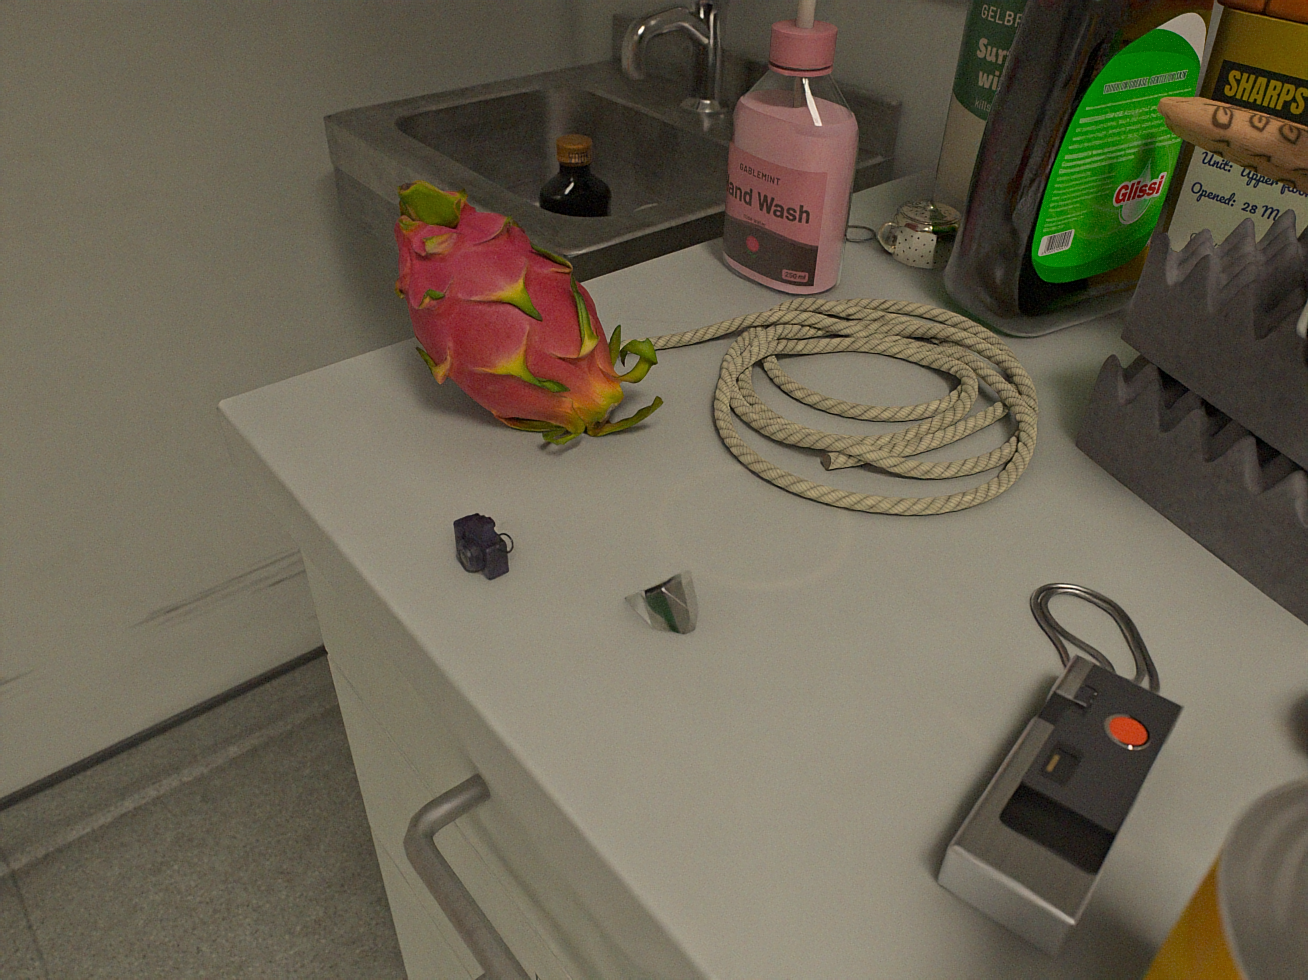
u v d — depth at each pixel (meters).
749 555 0.390
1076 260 0.518
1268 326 0.368
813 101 0.543
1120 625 0.363
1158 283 0.405
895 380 0.497
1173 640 0.358
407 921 0.711
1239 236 0.412
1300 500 0.359
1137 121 0.483
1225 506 0.387
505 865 0.450
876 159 0.890
